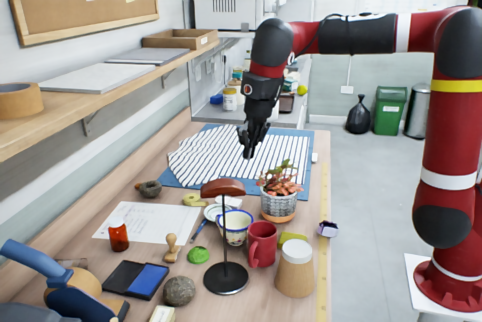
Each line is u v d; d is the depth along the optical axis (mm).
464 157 728
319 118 4646
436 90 719
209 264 1011
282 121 2036
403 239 2554
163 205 1282
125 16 1322
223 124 2027
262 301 892
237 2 1838
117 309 828
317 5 4109
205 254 1020
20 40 878
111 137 1318
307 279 893
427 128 766
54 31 973
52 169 1034
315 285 938
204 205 1280
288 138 1812
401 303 2043
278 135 1861
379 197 3059
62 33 1003
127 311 844
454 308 1011
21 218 937
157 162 1596
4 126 667
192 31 1728
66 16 1021
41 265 767
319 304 881
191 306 879
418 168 3537
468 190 760
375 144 4072
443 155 741
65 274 786
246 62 2970
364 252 2432
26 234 958
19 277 919
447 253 1013
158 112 1689
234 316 852
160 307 832
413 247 2476
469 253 977
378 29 852
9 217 899
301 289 893
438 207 785
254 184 1404
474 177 757
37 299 901
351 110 4321
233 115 2135
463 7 744
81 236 1127
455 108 703
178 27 1835
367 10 4026
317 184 1412
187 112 2002
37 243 970
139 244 1090
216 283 937
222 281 943
